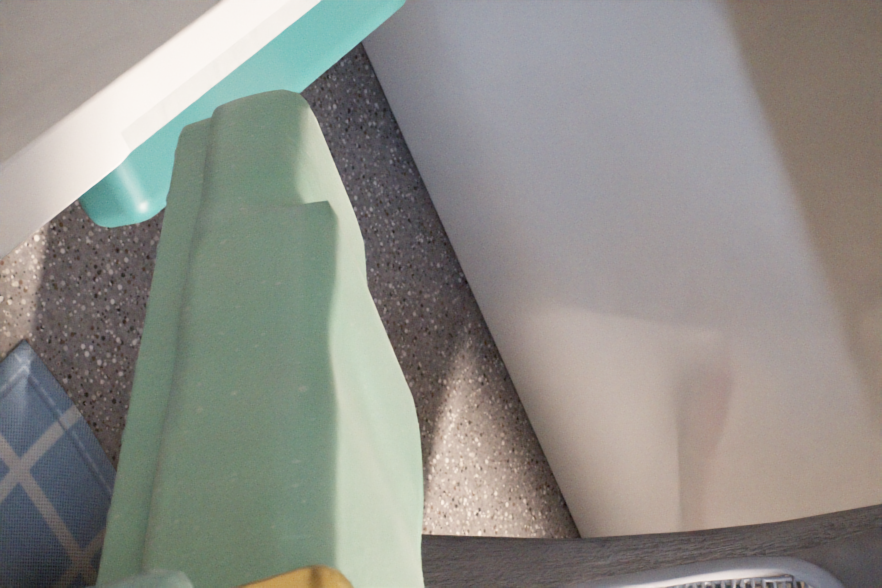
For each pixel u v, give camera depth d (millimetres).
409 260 769
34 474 610
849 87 640
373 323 130
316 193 143
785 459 749
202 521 99
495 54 720
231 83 423
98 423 634
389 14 472
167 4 438
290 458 102
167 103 407
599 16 683
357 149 750
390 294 758
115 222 407
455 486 779
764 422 745
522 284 779
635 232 729
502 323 798
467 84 736
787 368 723
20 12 485
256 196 135
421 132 764
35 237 620
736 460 765
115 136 395
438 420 775
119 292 646
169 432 108
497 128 740
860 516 493
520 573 509
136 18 437
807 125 658
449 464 778
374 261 752
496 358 809
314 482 100
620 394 781
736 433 756
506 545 622
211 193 137
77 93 398
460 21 721
